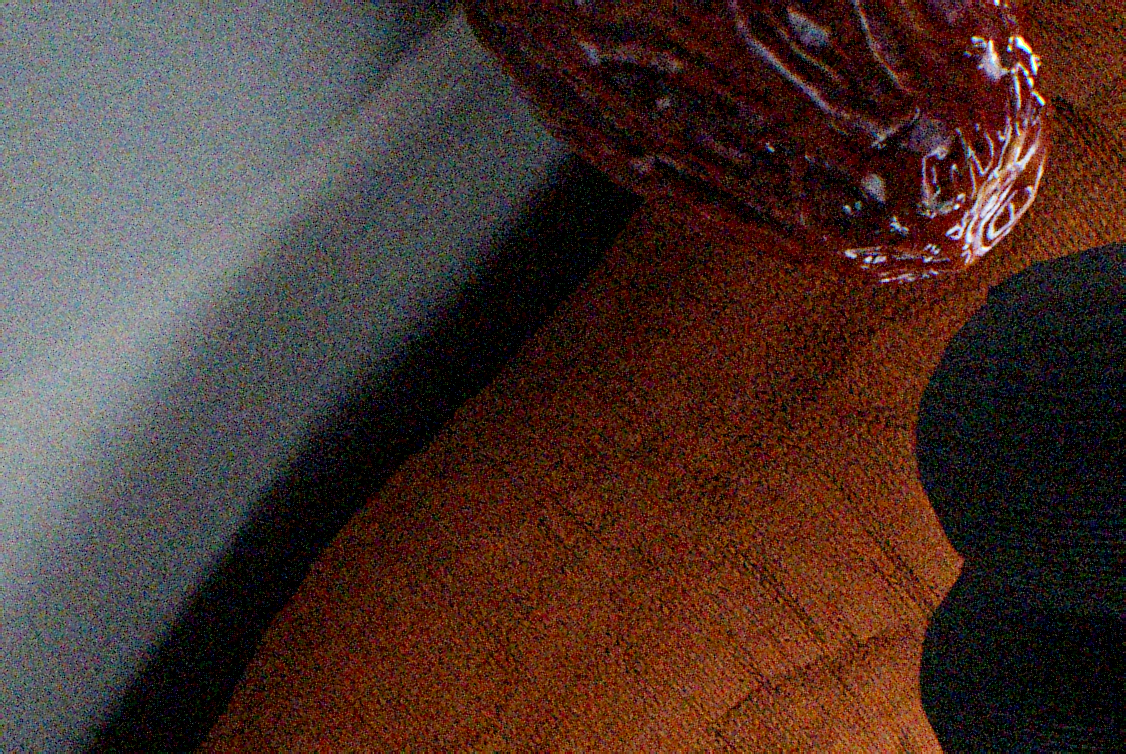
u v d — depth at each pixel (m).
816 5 0.109
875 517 0.149
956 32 0.109
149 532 0.158
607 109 0.119
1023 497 0.061
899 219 0.113
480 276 0.170
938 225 0.113
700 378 0.149
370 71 0.138
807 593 0.151
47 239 0.124
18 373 0.131
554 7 0.119
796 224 0.116
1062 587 0.063
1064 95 0.147
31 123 0.116
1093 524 0.060
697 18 0.112
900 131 0.109
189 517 0.161
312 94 0.134
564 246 0.178
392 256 0.157
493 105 0.153
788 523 0.149
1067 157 0.147
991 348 0.062
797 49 0.110
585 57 0.118
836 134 0.111
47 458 0.140
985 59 0.109
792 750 0.158
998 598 0.076
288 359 0.156
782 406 0.147
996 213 0.118
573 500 0.149
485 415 0.159
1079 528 0.060
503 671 0.151
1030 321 0.061
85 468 0.145
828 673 0.156
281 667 0.160
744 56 0.111
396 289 0.161
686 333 0.150
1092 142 0.147
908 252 0.115
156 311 0.138
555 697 0.151
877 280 0.120
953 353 0.064
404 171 0.150
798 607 0.152
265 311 0.148
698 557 0.149
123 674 0.171
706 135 0.115
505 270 0.173
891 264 0.117
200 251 0.137
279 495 0.170
